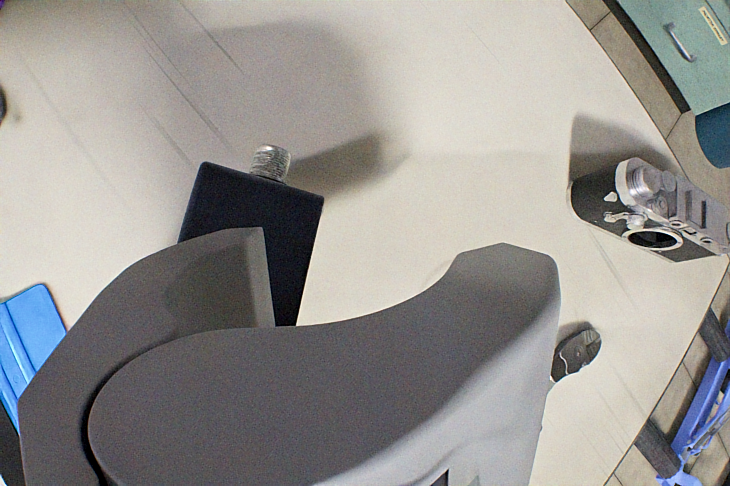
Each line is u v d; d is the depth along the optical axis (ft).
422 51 1.125
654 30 4.540
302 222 0.715
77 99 0.868
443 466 0.261
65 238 0.837
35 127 0.835
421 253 1.059
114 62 0.899
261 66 0.997
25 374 0.767
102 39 0.894
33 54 0.842
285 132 0.997
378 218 1.038
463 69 1.156
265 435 0.238
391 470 0.230
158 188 0.905
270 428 0.243
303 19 1.040
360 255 1.016
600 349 1.190
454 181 1.106
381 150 1.059
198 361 0.292
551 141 1.215
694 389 4.729
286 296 0.695
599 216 1.147
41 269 0.815
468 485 0.317
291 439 0.236
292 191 0.716
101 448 0.225
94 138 0.873
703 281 1.370
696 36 4.199
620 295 1.233
